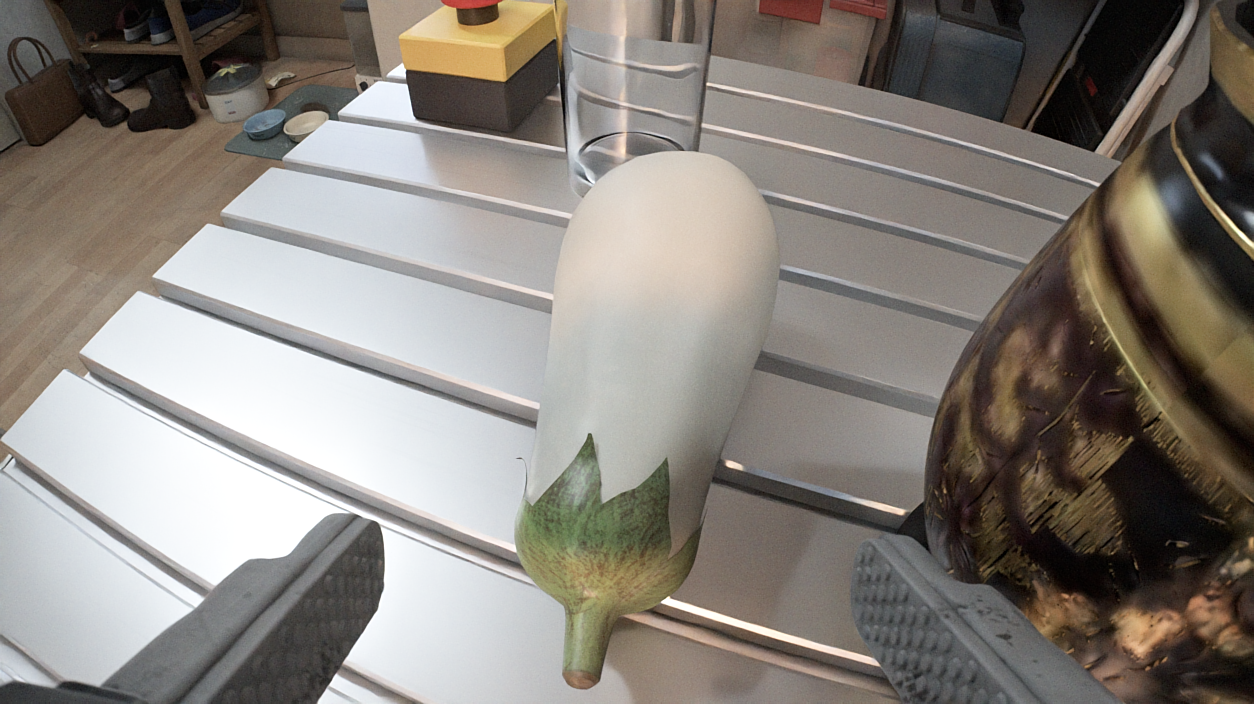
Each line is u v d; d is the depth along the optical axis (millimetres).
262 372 256
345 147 369
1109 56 1068
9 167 1758
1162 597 85
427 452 233
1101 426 94
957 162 369
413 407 246
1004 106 1095
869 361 264
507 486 225
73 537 201
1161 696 89
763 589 202
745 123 388
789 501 236
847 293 299
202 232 319
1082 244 108
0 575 188
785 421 245
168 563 203
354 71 2028
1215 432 76
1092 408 96
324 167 358
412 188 347
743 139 383
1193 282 80
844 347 269
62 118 1873
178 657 68
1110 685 96
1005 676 76
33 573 190
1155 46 911
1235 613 76
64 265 1402
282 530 210
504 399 252
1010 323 125
